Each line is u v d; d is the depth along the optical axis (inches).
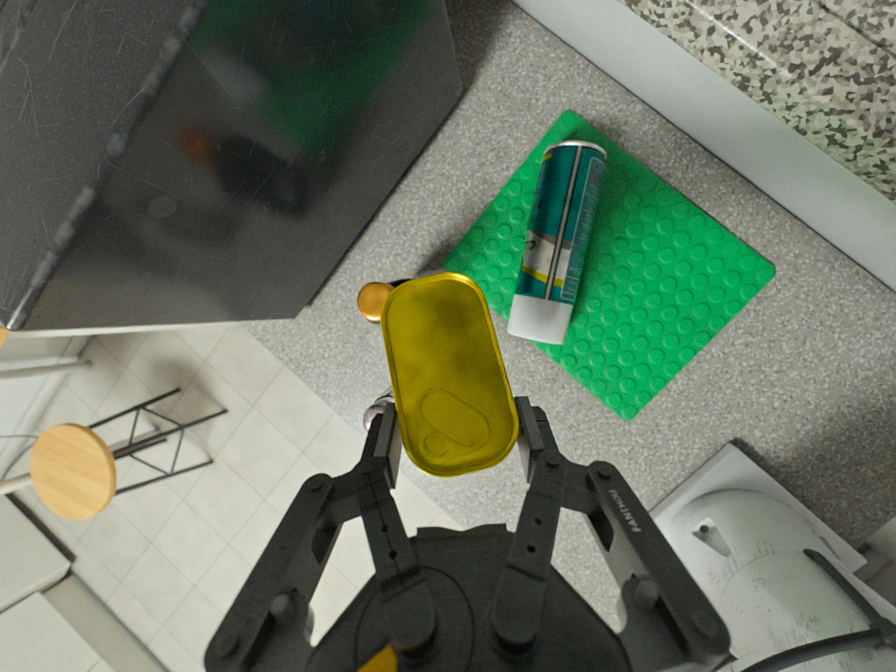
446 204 15.49
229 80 6.96
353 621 3.64
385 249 16.08
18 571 59.69
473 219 15.35
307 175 10.48
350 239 15.20
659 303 14.28
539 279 12.67
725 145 13.10
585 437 15.28
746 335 13.99
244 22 6.49
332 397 17.05
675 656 3.47
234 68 6.89
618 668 3.23
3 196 6.66
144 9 5.91
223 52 6.55
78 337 60.56
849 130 8.25
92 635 62.53
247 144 8.23
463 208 15.39
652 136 14.00
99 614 65.12
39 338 55.67
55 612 60.11
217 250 9.70
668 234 14.04
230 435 59.19
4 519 63.49
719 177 13.73
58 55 6.24
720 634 3.38
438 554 4.20
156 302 9.26
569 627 3.51
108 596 66.02
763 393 14.04
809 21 8.02
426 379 6.76
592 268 14.59
